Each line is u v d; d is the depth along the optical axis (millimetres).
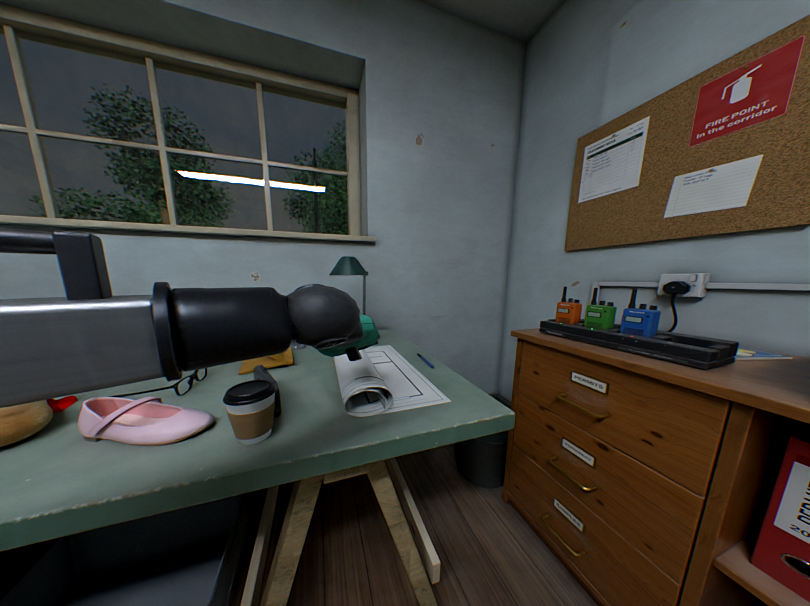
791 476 364
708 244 657
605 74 864
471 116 1138
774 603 356
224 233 884
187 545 719
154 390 456
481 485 934
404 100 1033
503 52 1135
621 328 581
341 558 698
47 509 248
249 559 695
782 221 542
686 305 702
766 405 337
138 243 839
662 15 720
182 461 313
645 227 766
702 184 650
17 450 332
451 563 687
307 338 191
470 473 946
